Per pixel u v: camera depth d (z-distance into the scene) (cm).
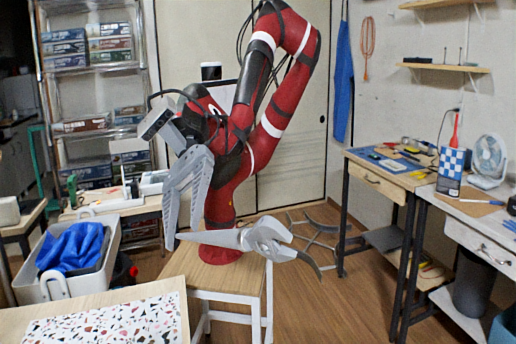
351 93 248.6
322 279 199.9
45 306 70.8
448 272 155.8
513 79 117.1
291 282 198.8
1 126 314.7
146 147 212.6
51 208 286.3
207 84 99.3
